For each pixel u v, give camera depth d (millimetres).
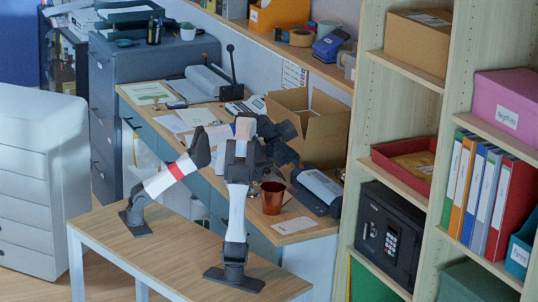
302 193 3089
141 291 3299
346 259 2917
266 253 2916
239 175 2494
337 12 3405
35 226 3866
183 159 2882
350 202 2823
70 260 2994
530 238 2195
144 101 3981
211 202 3301
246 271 2687
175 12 5002
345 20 3361
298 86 3768
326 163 3330
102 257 4244
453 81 2242
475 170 2231
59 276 4036
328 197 2973
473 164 2252
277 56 3924
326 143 3292
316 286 2964
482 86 2227
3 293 3842
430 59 2411
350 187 2798
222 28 4429
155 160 4378
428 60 2419
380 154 2681
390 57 2564
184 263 2712
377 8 2577
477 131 2189
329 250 2927
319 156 3299
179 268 2681
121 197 4494
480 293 2315
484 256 2244
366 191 2759
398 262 2639
